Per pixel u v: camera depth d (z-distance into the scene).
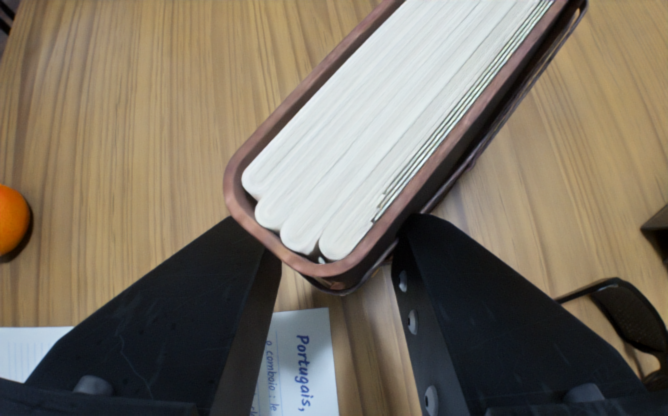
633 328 0.214
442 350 0.062
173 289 0.072
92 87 0.304
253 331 0.076
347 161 0.058
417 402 0.225
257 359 0.081
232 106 0.288
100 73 0.308
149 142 0.285
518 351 0.059
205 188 0.271
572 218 0.247
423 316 0.076
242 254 0.085
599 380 0.052
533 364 0.056
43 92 0.309
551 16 0.060
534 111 0.270
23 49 0.328
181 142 0.283
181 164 0.278
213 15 0.314
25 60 0.323
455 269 0.081
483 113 0.065
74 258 0.264
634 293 0.191
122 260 0.261
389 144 0.058
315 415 0.226
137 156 0.282
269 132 0.058
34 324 0.253
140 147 0.284
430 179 0.061
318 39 0.299
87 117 0.296
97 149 0.287
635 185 0.250
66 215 0.274
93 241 0.267
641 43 0.282
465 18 0.065
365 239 0.052
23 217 0.256
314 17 0.306
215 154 0.278
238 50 0.302
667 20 0.289
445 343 0.061
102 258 0.263
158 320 0.064
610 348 0.059
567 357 0.057
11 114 0.306
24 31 0.336
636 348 0.208
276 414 0.227
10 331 0.252
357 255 0.051
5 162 0.293
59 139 0.293
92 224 0.270
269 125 0.057
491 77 0.060
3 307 0.258
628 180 0.251
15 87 0.315
